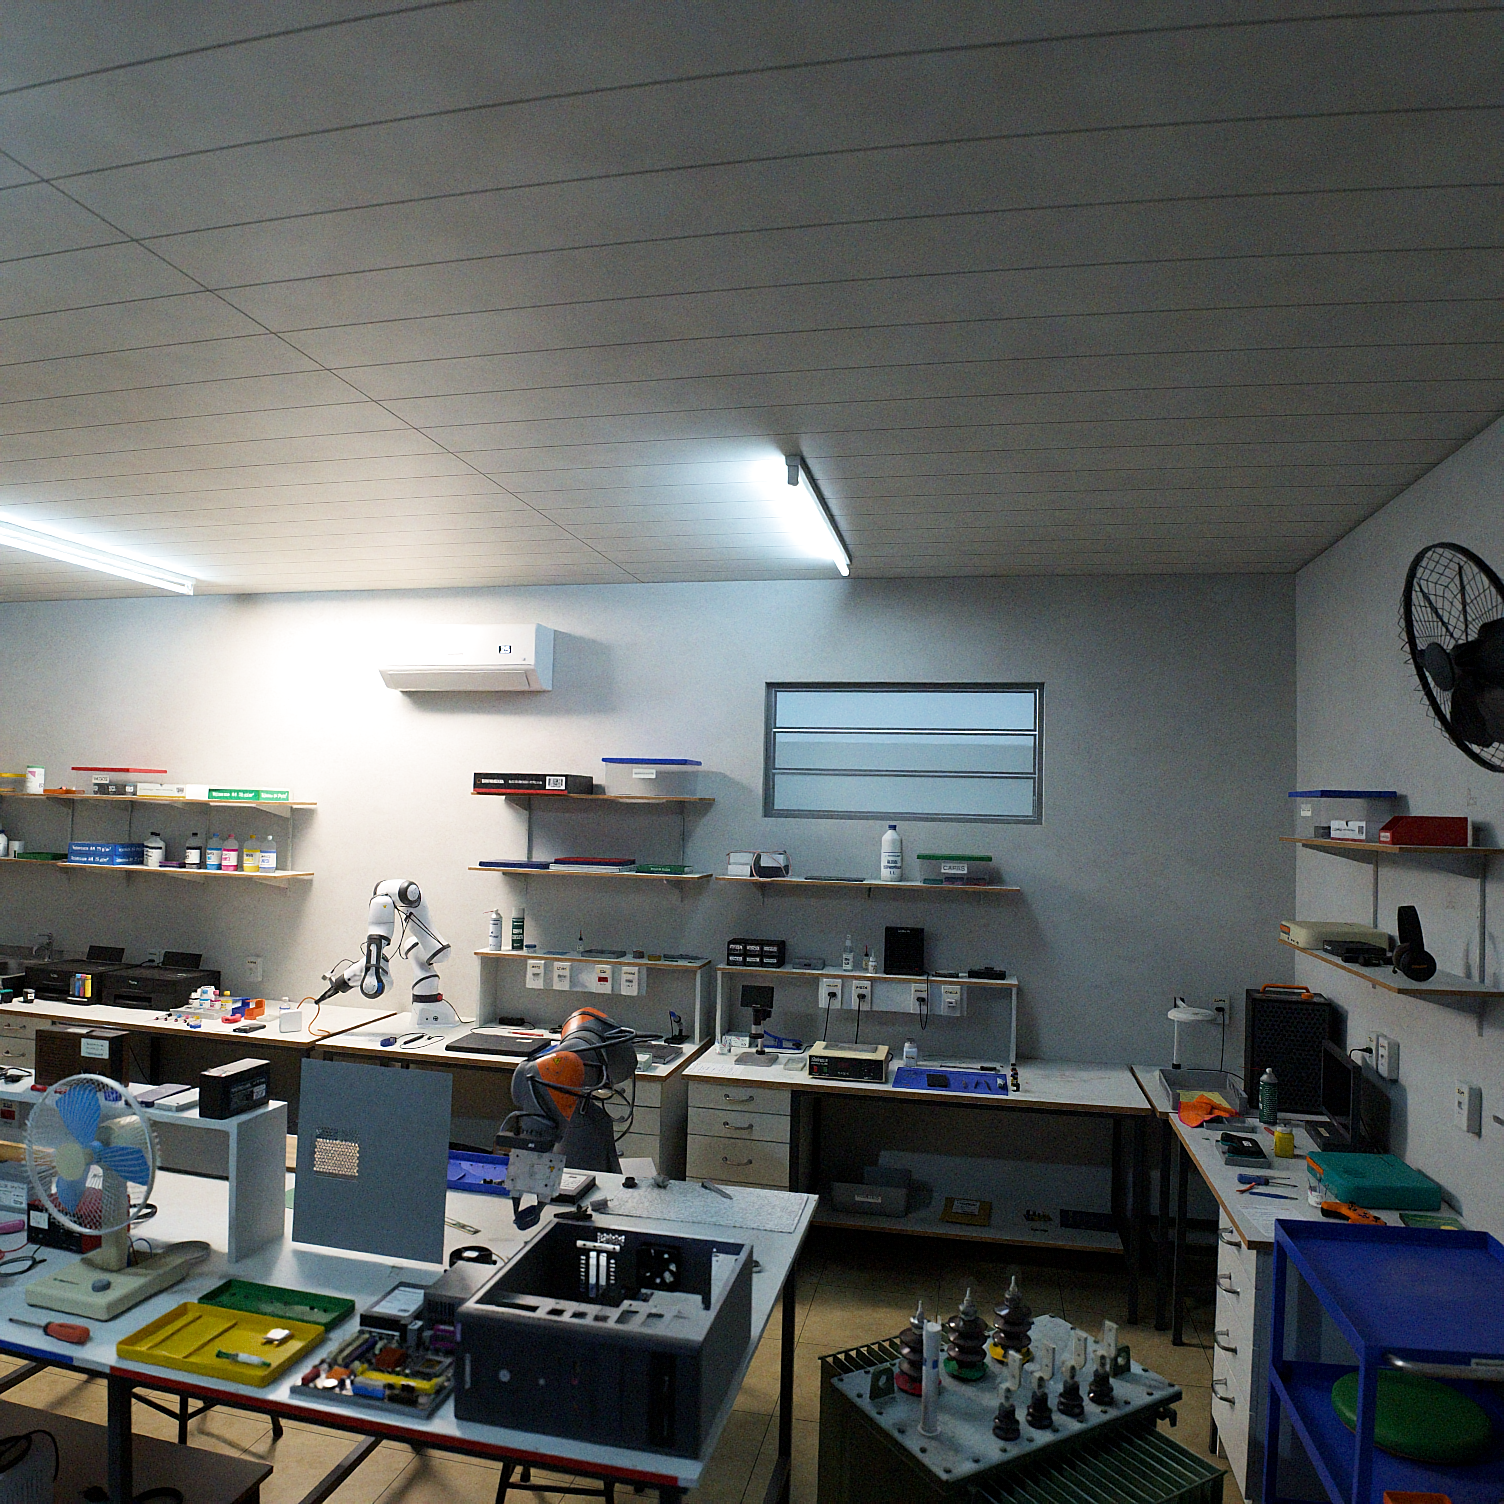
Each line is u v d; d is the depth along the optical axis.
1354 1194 2.650
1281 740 4.160
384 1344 1.805
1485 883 2.534
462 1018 4.801
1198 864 4.203
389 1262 2.187
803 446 2.889
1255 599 4.208
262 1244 2.229
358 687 5.036
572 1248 2.000
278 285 2.004
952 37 1.306
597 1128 3.102
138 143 1.541
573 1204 2.554
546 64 1.375
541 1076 2.355
